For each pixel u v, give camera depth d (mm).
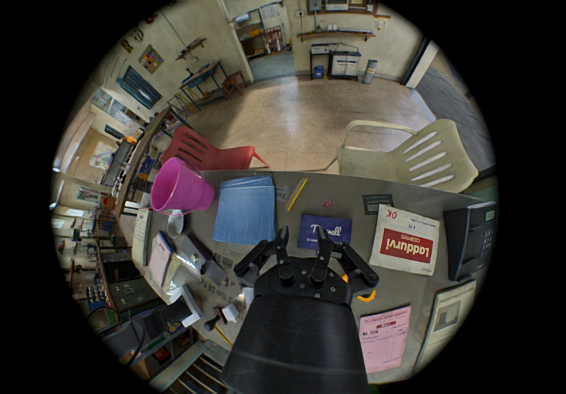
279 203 285
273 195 281
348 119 1226
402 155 501
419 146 380
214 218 324
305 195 274
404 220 190
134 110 2391
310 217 240
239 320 229
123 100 1837
